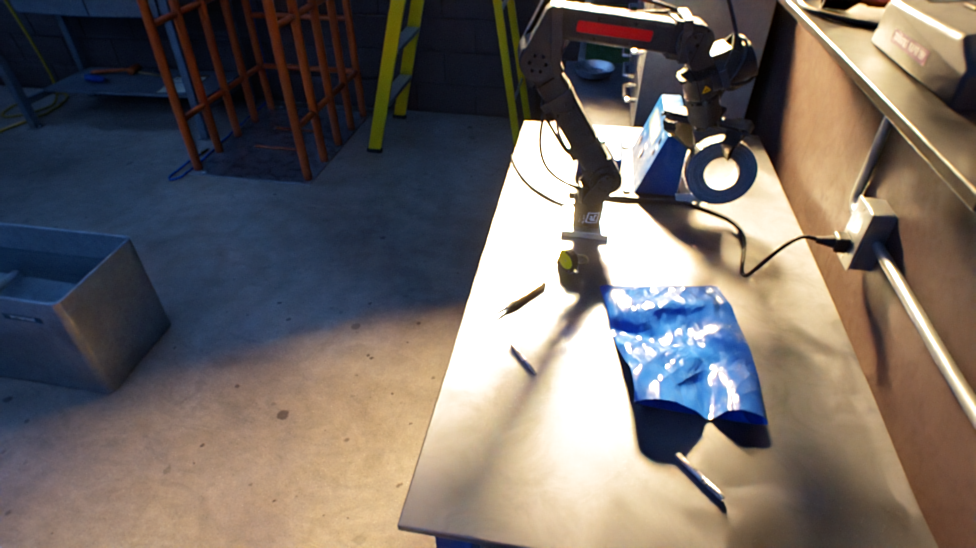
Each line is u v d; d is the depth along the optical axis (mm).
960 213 716
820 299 978
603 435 761
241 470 1736
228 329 2221
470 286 2422
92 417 1888
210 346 2149
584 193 1106
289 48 3799
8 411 1905
